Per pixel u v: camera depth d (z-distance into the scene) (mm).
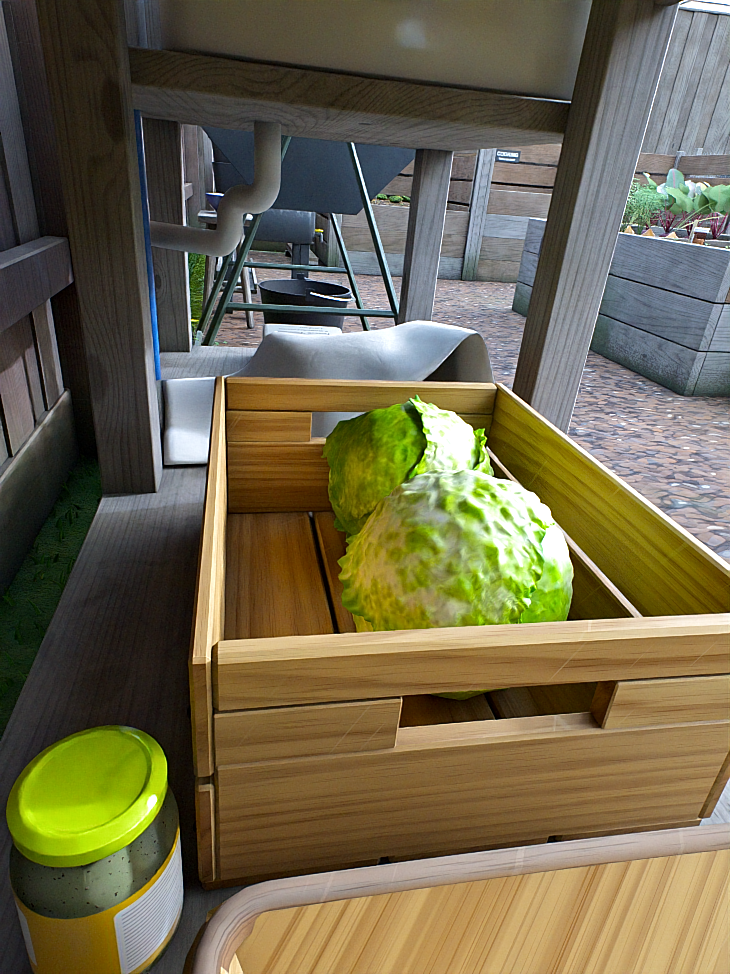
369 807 317
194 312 2481
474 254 4150
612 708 316
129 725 418
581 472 494
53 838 236
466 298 3560
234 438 620
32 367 1034
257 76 600
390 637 276
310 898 208
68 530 1041
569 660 294
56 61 522
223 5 584
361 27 610
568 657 293
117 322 620
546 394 745
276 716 276
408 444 510
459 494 394
